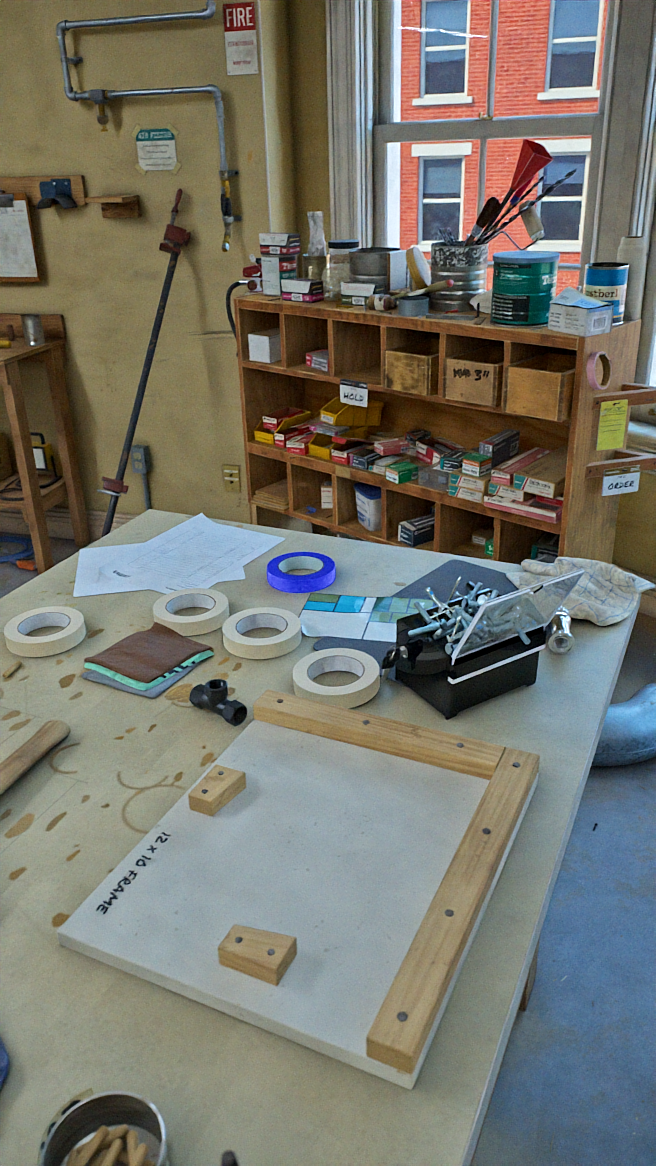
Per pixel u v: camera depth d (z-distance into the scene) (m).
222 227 3.217
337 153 3.203
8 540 3.984
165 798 1.050
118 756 1.126
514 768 1.013
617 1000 1.780
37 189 3.345
